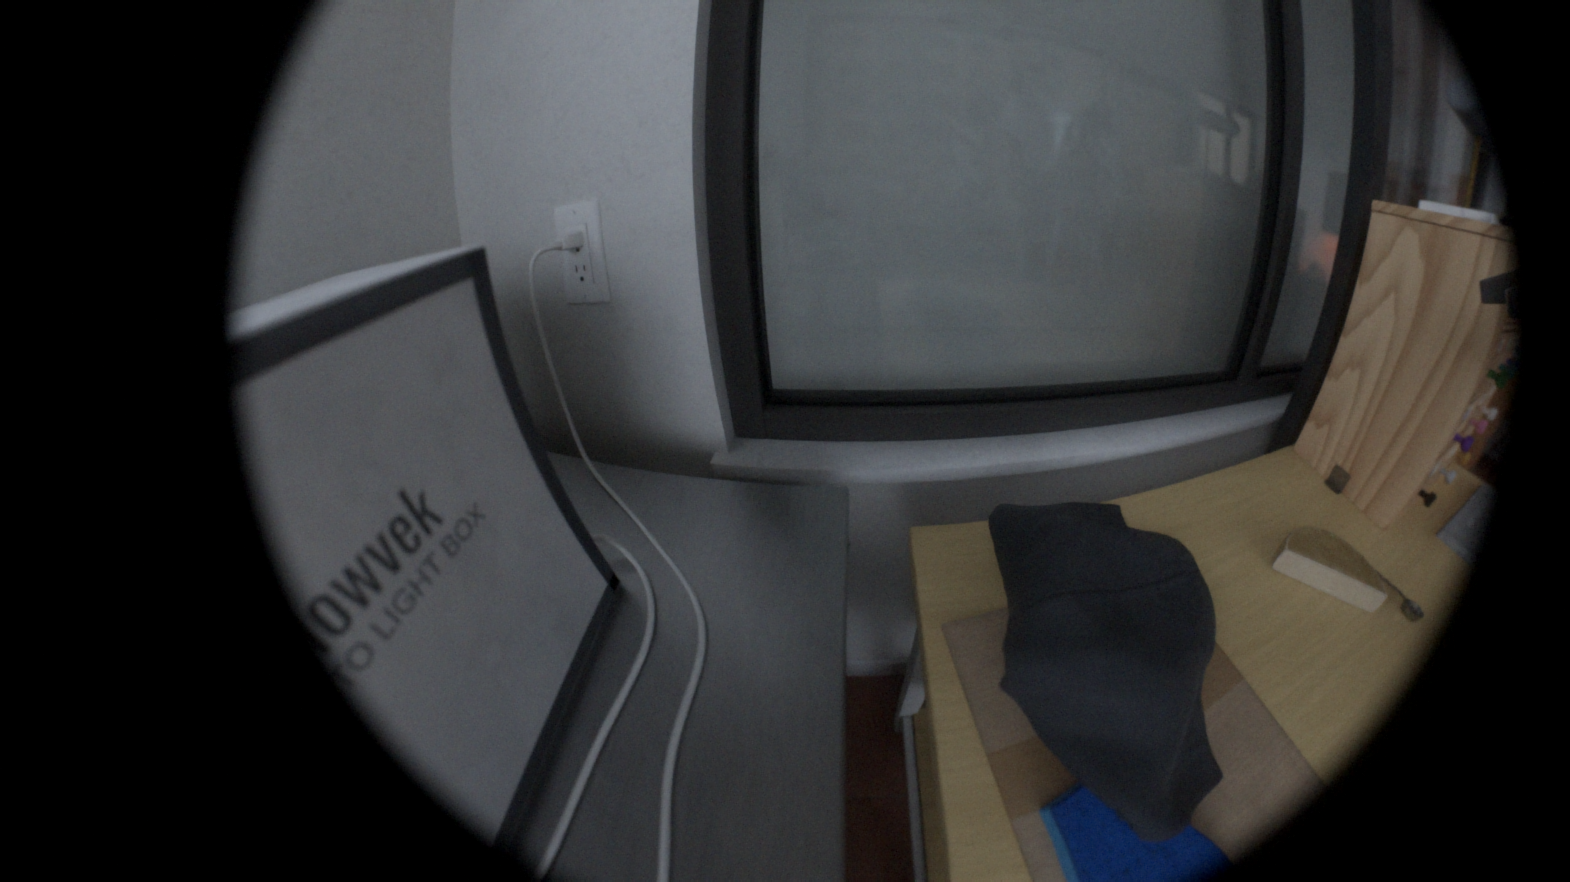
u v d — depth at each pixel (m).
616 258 0.363
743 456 0.450
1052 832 0.081
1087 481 0.495
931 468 0.442
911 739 0.453
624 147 0.321
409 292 0.083
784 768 0.116
